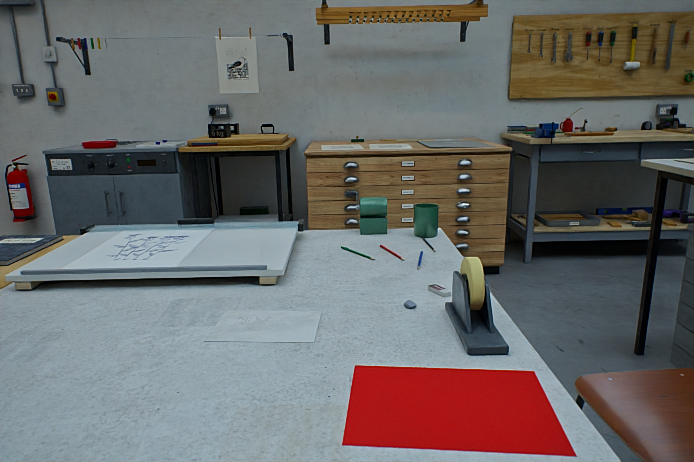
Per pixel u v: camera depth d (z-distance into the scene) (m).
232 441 0.689
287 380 0.836
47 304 1.178
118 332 1.025
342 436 0.694
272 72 3.954
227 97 3.999
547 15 3.834
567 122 3.948
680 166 2.008
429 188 3.310
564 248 4.081
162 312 1.119
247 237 1.557
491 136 4.087
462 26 3.876
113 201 3.391
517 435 0.688
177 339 0.989
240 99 4.004
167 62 3.931
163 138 4.075
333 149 3.371
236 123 3.923
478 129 4.073
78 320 1.086
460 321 1.000
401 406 0.757
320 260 1.457
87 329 1.042
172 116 4.033
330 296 1.189
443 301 1.146
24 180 4.026
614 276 3.433
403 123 4.058
